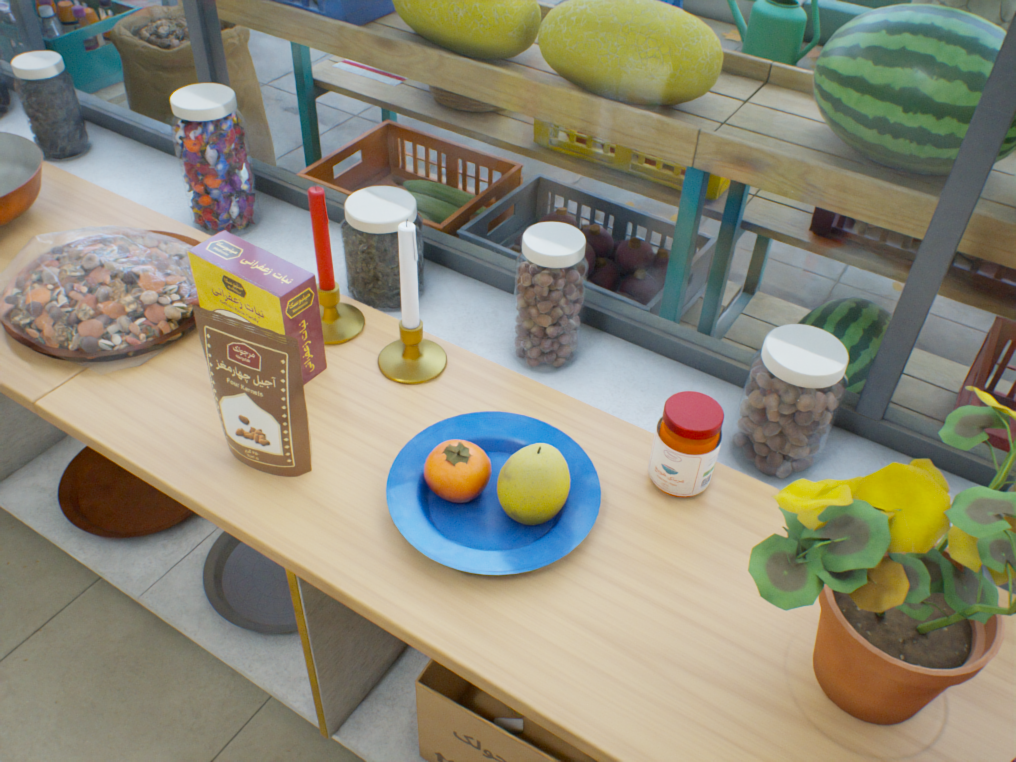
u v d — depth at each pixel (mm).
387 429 1096
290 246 1457
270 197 1569
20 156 1458
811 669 871
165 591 1440
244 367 947
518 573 943
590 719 824
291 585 1029
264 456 1013
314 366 1151
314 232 1136
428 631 887
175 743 1344
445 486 974
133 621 1496
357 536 972
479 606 911
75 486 1585
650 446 1089
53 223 1411
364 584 926
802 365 1009
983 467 1096
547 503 943
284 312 1058
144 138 1683
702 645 886
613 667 865
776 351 1026
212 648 1367
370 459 1058
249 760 1328
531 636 887
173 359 1179
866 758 806
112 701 1390
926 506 678
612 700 839
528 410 1129
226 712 1383
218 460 1048
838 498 649
